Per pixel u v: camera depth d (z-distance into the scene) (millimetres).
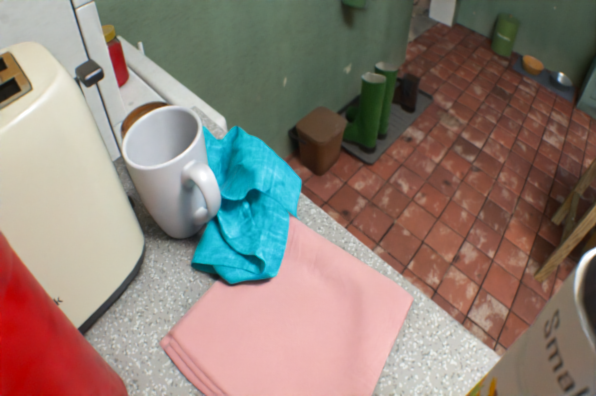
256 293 330
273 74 1504
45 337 167
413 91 2013
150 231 380
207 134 411
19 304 149
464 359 295
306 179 1759
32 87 213
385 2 1954
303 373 285
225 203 383
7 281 142
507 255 1476
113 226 293
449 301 1349
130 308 321
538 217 1614
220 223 355
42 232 229
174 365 290
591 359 104
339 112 2063
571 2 2258
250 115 1504
